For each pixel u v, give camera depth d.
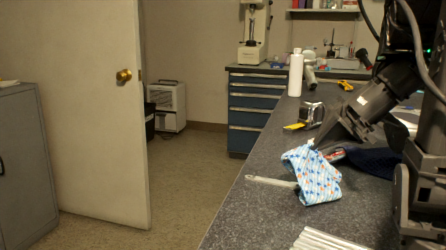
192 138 3.581
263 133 0.876
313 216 0.513
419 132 0.341
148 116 3.357
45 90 1.949
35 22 1.830
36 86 1.806
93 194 2.070
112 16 1.668
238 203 0.546
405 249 0.343
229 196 0.567
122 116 1.827
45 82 1.931
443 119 0.303
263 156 0.731
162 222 2.118
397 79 0.502
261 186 0.602
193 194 2.456
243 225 0.489
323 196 0.541
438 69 0.305
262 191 0.584
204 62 3.607
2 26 1.912
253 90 2.795
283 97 1.271
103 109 1.854
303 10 2.877
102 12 1.679
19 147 1.738
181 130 3.827
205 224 2.103
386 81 0.510
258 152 0.753
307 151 0.567
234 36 3.432
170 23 3.587
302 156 0.561
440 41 0.308
